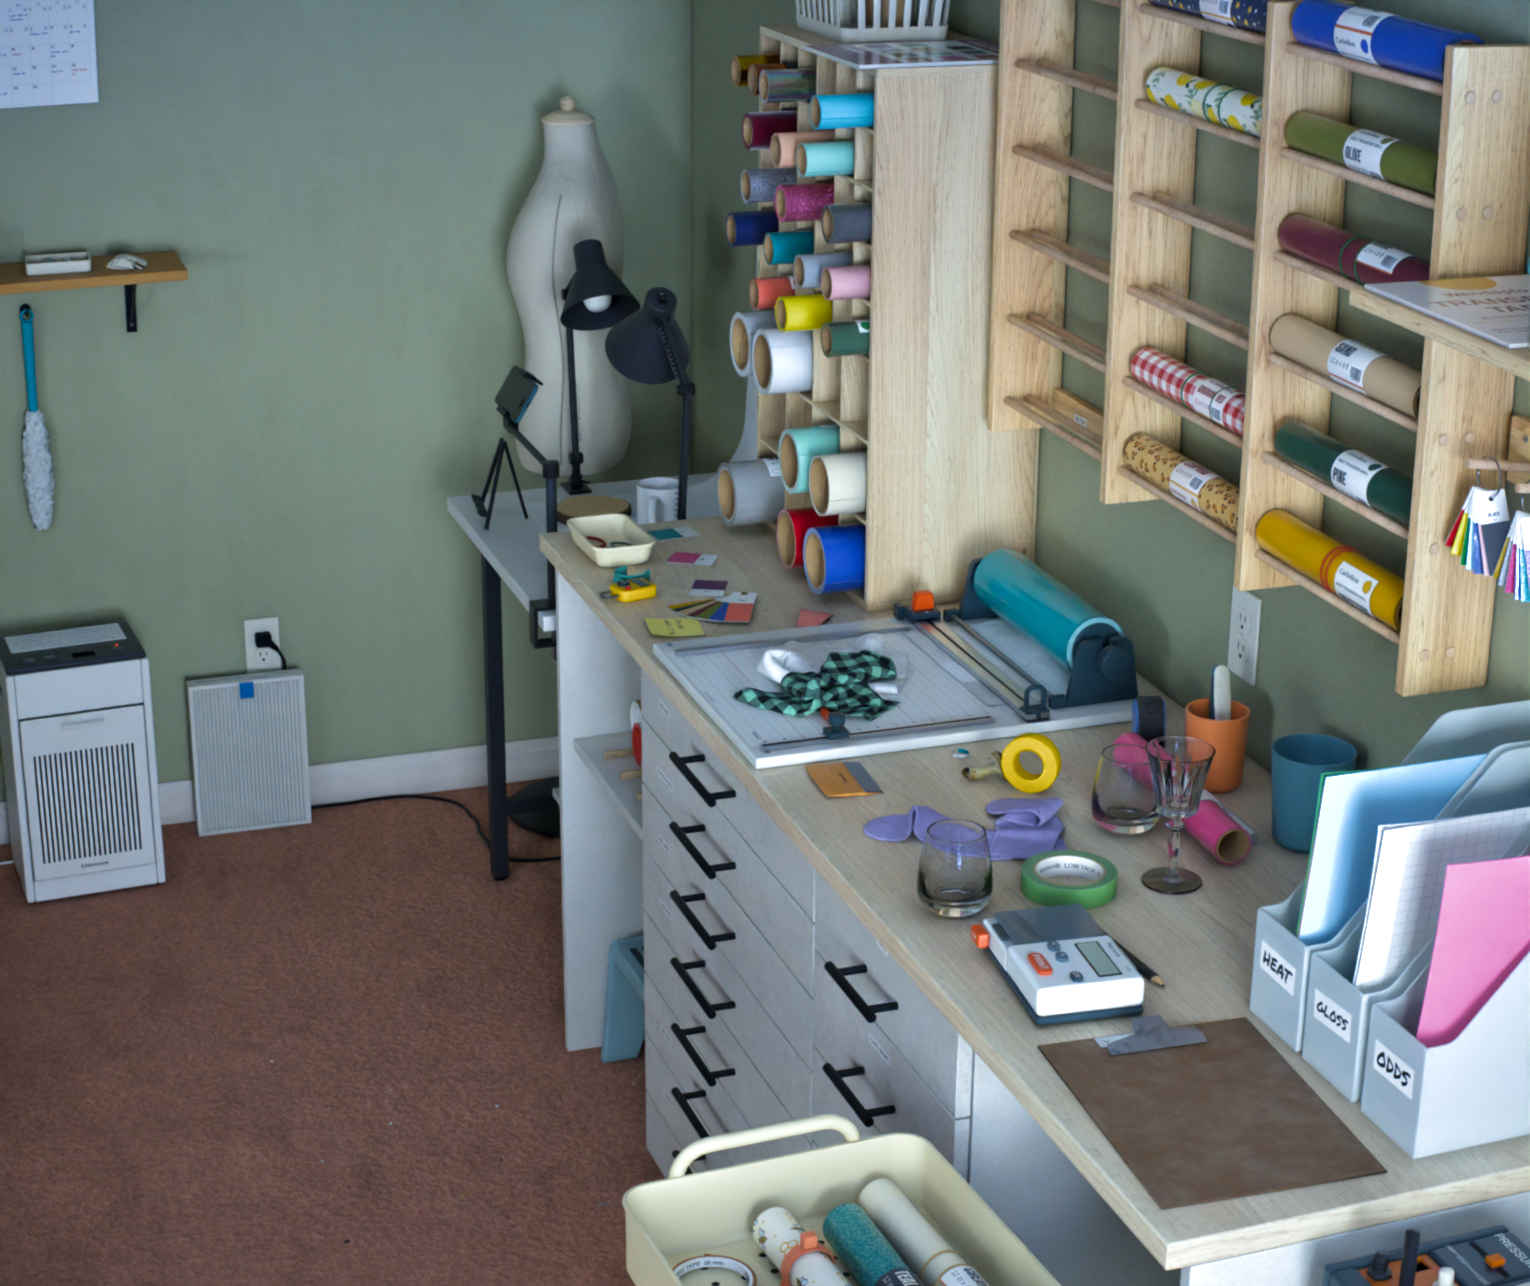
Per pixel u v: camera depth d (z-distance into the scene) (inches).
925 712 138.76
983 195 149.32
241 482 207.74
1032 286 149.11
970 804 129.26
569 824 174.62
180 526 207.17
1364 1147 99.03
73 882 199.99
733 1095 144.08
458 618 217.44
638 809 162.20
